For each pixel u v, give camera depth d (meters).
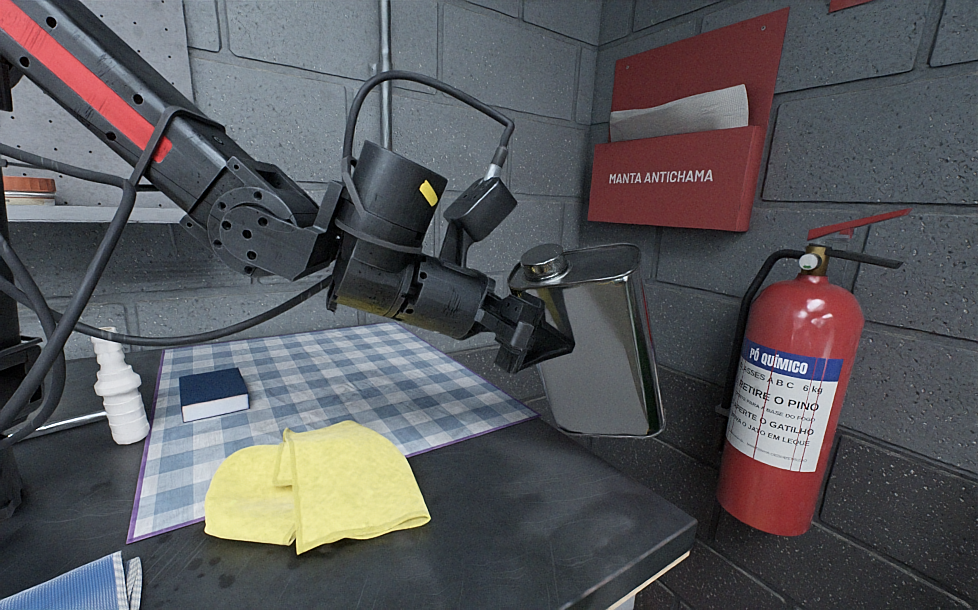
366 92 0.333
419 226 0.296
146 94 0.266
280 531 0.341
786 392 0.694
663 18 0.994
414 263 0.311
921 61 0.659
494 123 1.035
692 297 1.003
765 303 0.716
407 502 0.379
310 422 0.528
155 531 0.349
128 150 0.272
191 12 0.687
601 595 0.323
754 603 0.954
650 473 1.154
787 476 0.718
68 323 0.225
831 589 0.827
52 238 0.657
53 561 0.319
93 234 0.682
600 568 0.333
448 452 0.479
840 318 0.650
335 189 0.283
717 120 0.867
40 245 0.652
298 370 0.685
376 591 0.305
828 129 0.760
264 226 0.276
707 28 0.915
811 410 0.685
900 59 0.676
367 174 0.277
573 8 1.086
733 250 0.915
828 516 0.820
